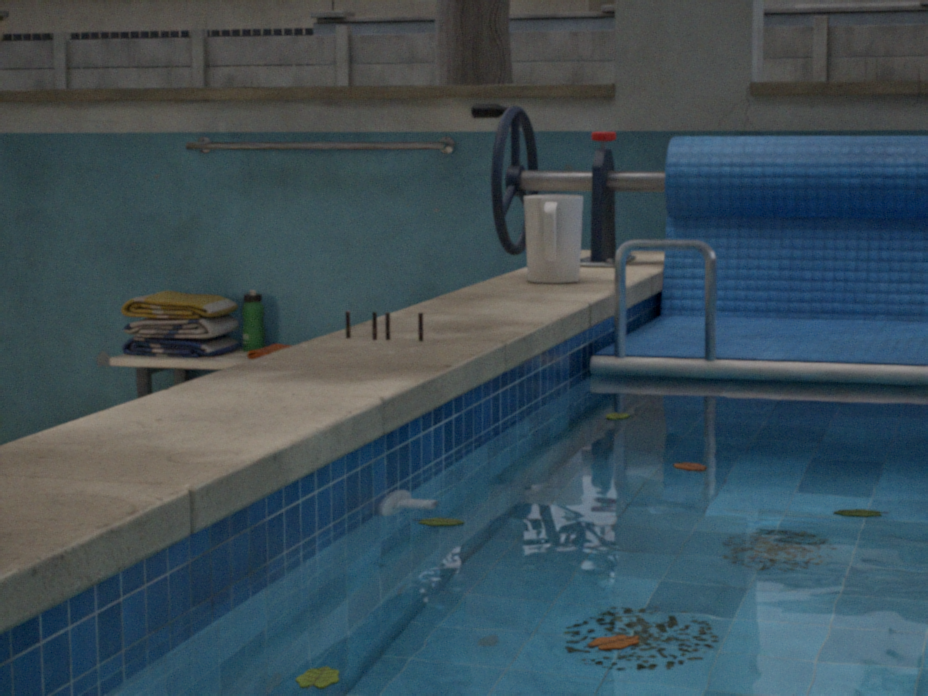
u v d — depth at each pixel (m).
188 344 5.840
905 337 3.600
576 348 3.367
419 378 2.480
